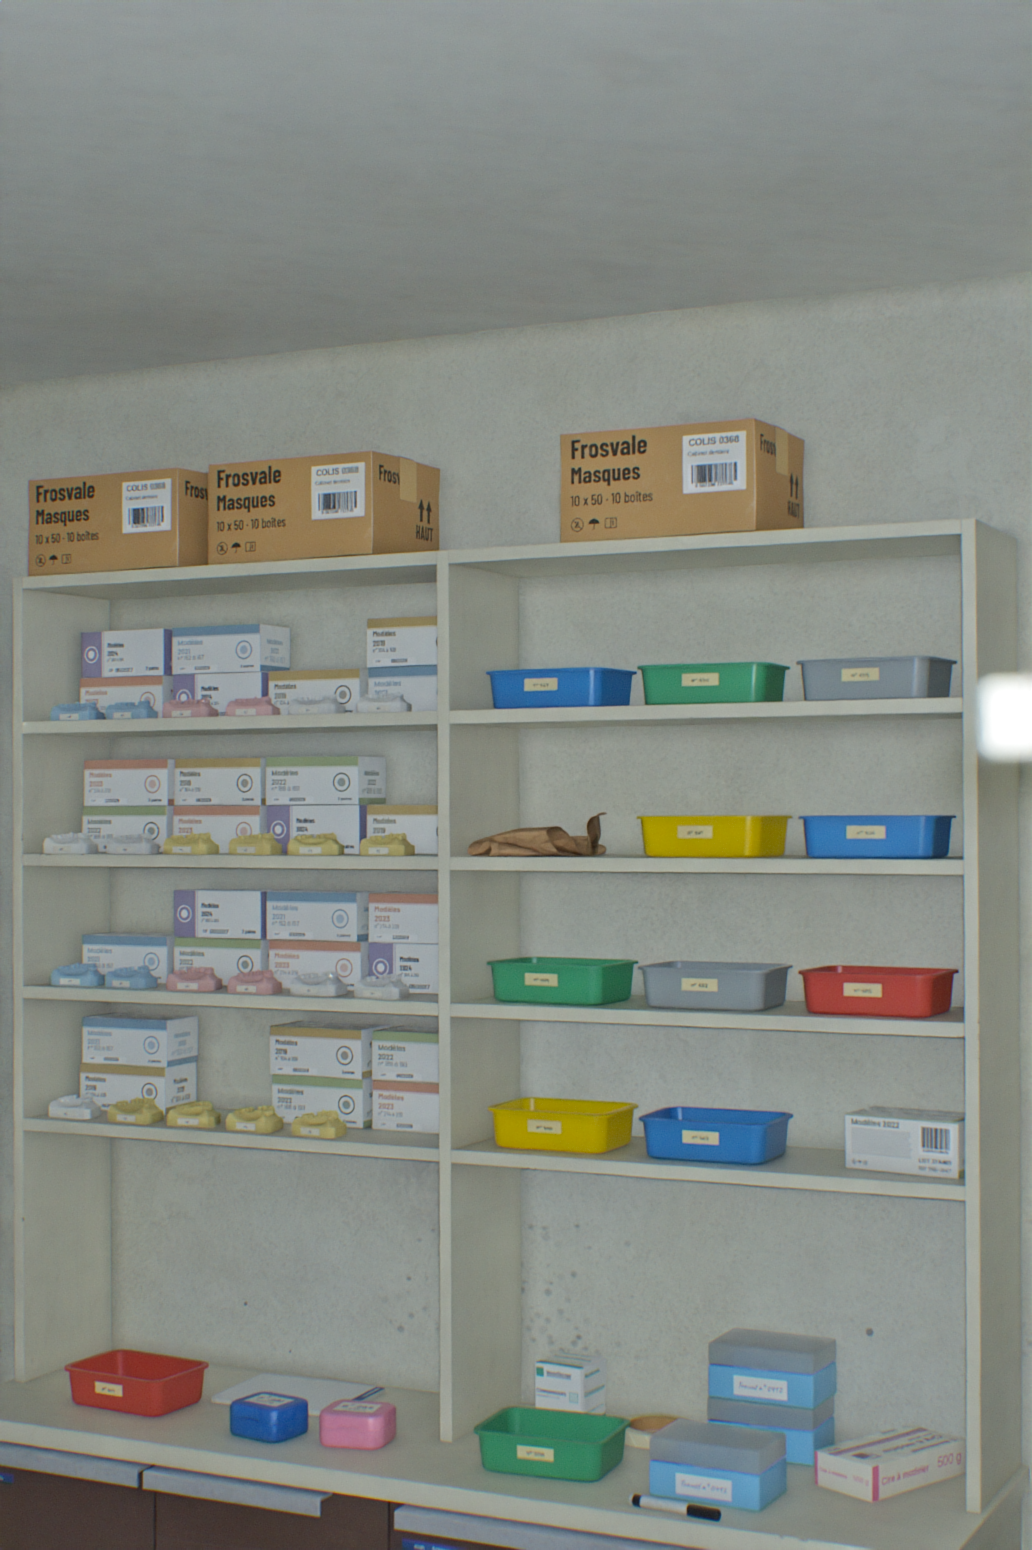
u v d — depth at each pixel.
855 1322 2.981
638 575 3.131
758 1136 2.853
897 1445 2.821
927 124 2.261
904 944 2.957
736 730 3.065
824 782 3.008
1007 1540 2.804
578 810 3.169
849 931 2.991
